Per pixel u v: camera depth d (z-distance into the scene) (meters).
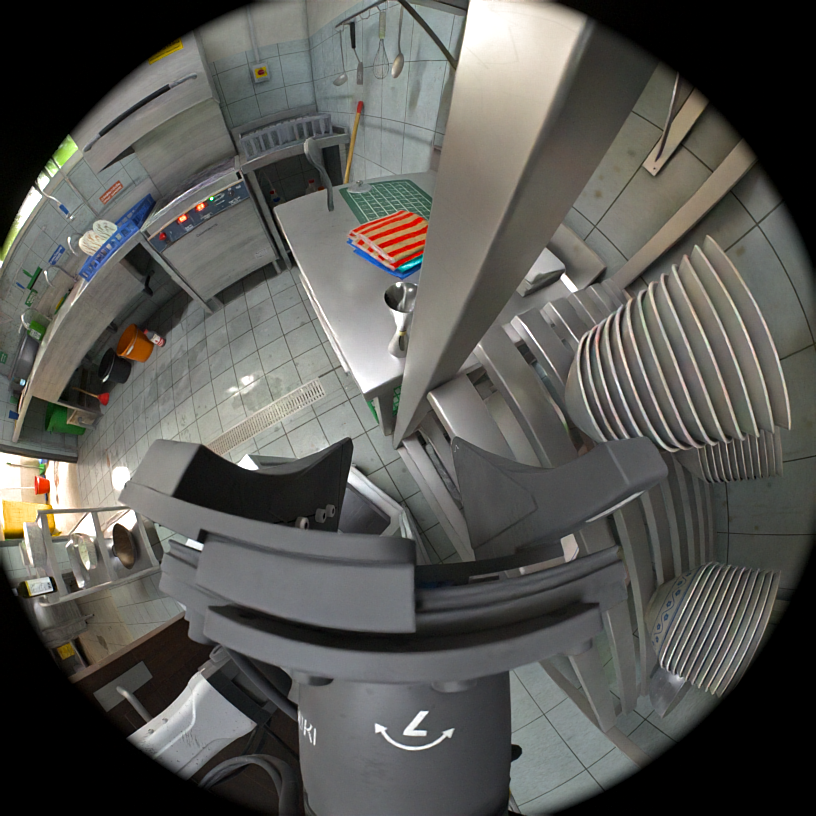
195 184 0.631
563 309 0.216
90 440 0.858
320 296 0.322
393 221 0.351
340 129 0.622
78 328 0.398
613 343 0.101
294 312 1.281
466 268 0.063
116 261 0.411
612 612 0.127
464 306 0.077
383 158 0.629
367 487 0.921
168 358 1.142
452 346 0.110
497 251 0.051
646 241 0.187
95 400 0.889
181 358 1.151
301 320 1.269
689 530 0.159
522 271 0.068
